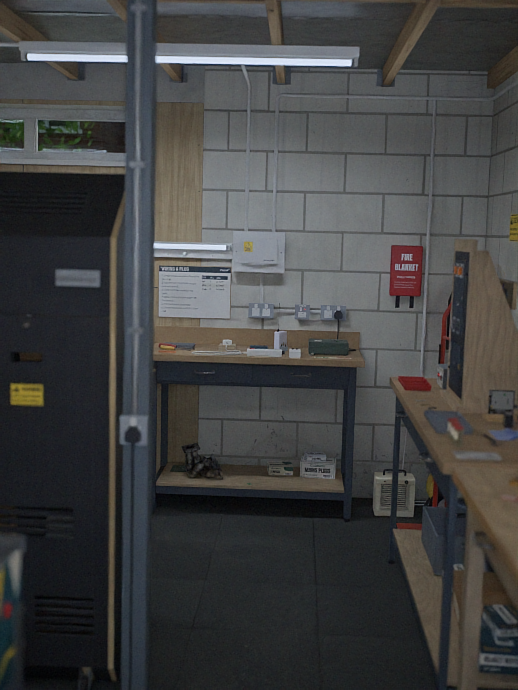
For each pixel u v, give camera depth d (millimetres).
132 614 2861
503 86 4813
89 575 2946
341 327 5233
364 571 4188
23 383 2876
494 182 4958
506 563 1927
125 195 2699
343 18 3857
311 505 5179
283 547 4478
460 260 3556
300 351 5058
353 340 5220
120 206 2933
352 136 5097
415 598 3451
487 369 3402
